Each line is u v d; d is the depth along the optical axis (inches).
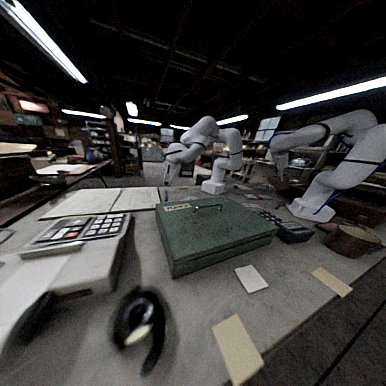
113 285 8.47
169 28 93.64
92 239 10.84
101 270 7.81
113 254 8.99
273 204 26.54
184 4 44.15
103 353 6.21
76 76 67.88
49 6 46.84
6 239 12.17
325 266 12.33
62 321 7.17
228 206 17.37
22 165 24.12
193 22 90.30
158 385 5.51
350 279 11.20
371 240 13.37
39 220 15.29
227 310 8.29
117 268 9.57
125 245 12.79
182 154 19.14
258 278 10.46
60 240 11.42
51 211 16.83
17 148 26.16
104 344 6.49
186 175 138.20
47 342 6.40
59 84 130.77
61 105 171.68
